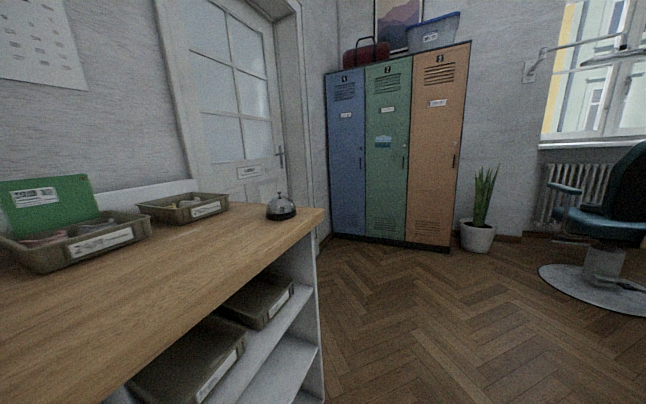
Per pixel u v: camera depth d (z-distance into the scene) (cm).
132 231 44.7
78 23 59.6
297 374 65.5
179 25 82.5
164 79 80.2
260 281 72.4
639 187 107.3
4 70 49.2
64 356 19.7
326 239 233.6
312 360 70.9
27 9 51.6
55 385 17.1
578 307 129.2
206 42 118.6
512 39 178.8
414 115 179.7
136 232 45.3
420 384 93.5
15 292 30.2
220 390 40.2
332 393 92.2
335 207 234.8
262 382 63.9
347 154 213.9
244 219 56.7
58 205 47.7
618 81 177.0
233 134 139.1
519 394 87.7
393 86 181.3
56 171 57.3
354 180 217.4
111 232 41.5
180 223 54.0
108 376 19.0
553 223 200.4
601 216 135.6
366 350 110.5
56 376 17.9
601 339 108.6
